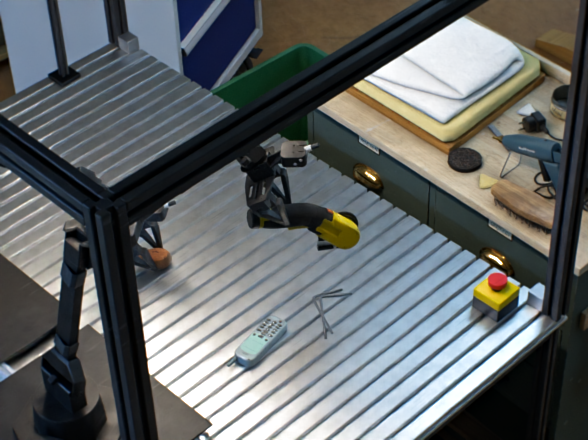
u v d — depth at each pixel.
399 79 3.334
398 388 2.835
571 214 2.759
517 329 2.944
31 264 3.128
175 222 3.216
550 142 3.081
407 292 3.049
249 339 2.912
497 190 3.113
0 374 2.882
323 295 3.025
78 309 2.570
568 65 4.998
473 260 3.107
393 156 3.301
